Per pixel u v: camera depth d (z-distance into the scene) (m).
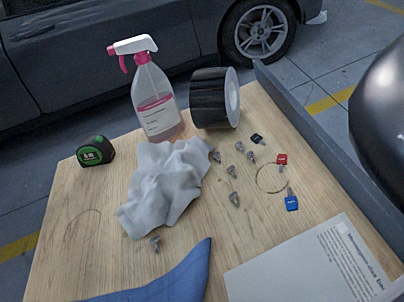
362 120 0.639
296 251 0.453
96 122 2.261
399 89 0.597
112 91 2.099
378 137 0.583
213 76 0.683
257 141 0.657
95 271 0.484
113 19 1.942
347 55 2.411
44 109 1.972
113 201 0.595
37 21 1.832
